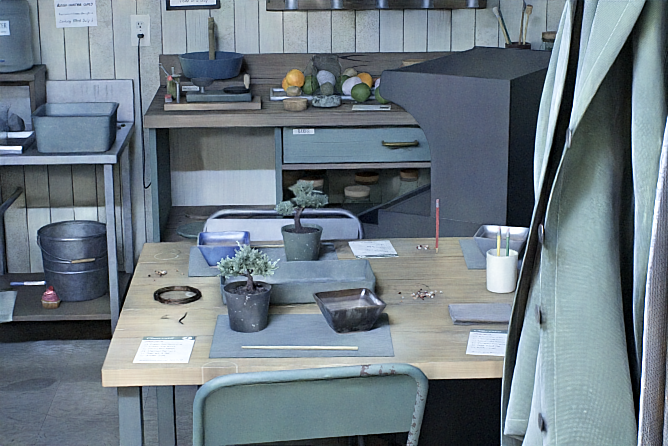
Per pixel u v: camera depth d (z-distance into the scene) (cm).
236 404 238.5
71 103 465.1
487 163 352.0
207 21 493.0
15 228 509.3
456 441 376.1
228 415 240.3
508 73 355.1
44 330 500.1
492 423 368.8
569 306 121.5
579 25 121.2
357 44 498.0
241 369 253.2
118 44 493.6
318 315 281.2
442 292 296.6
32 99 468.1
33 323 507.9
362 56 496.5
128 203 499.6
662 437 90.9
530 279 131.7
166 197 480.4
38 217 508.7
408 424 250.4
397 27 497.2
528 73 354.9
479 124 350.6
